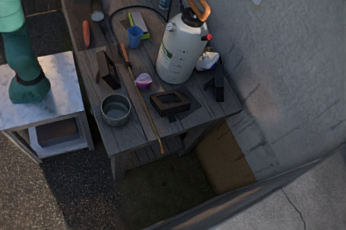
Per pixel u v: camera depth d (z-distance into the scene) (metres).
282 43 0.860
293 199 0.547
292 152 0.968
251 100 1.124
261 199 0.534
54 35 2.121
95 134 1.800
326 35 0.685
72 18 1.168
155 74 1.121
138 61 1.133
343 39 0.636
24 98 1.092
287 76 0.887
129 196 1.654
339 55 0.665
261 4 0.888
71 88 1.185
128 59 1.126
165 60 0.991
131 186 1.689
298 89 0.856
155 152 1.618
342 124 0.719
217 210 0.843
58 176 1.599
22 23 0.754
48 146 1.533
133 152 1.584
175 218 1.318
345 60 0.651
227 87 1.181
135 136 0.965
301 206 0.543
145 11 1.298
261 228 0.499
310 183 0.577
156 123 1.011
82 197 1.576
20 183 1.508
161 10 1.330
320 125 0.804
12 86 1.039
